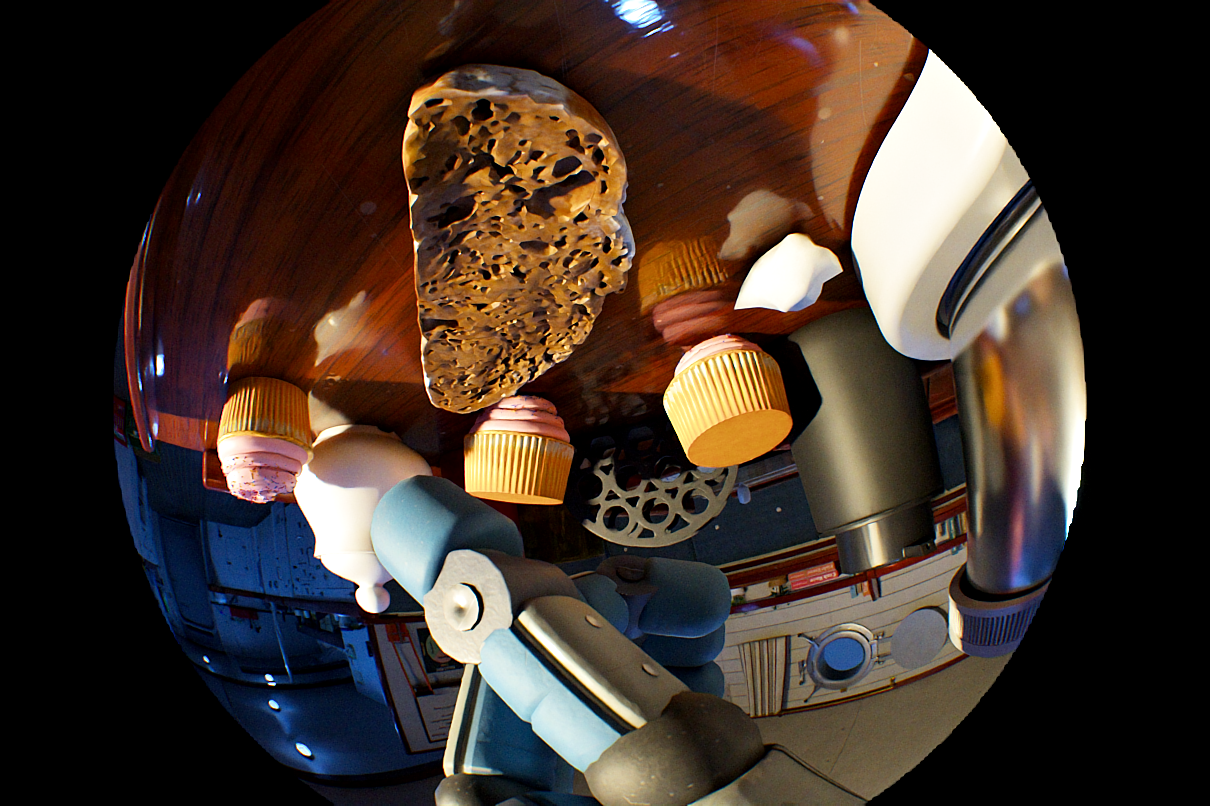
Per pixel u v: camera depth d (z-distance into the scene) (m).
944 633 1.248
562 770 0.067
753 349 0.224
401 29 0.064
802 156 0.126
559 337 0.191
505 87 0.077
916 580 1.527
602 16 0.074
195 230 0.090
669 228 0.157
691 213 0.151
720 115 0.109
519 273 0.148
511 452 0.243
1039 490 0.077
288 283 0.137
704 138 0.118
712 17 0.075
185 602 3.456
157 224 0.054
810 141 0.119
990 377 0.112
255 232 0.107
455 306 0.157
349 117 0.085
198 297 0.119
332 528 0.236
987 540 0.110
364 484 0.240
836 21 0.067
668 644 0.086
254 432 0.173
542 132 0.093
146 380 0.113
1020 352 0.091
